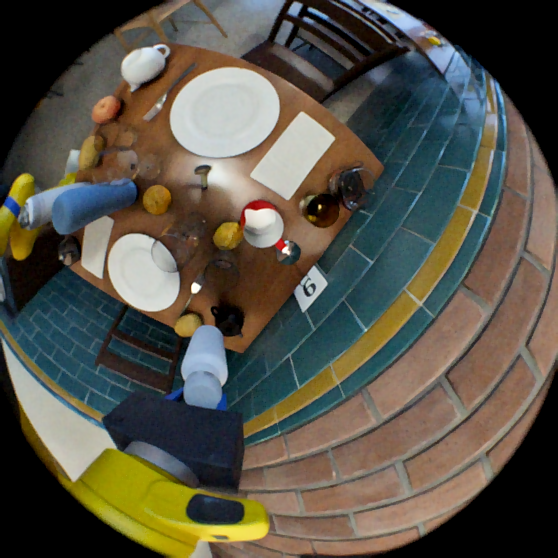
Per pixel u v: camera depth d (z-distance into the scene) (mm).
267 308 583
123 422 86
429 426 125
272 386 446
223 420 128
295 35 280
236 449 101
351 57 259
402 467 113
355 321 333
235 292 535
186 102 250
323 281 322
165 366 928
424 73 263
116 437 75
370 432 192
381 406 205
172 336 1143
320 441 247
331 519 101
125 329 909
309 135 346
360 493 121
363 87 729
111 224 359
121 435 75
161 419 110
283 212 444
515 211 82
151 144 295
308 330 439
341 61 371
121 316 725
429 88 257
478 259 154
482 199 151
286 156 369
